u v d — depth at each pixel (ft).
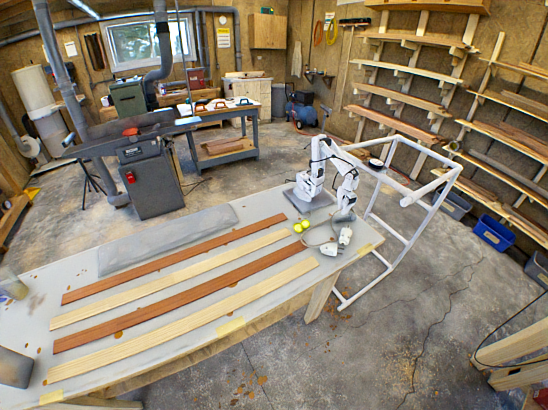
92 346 1.114
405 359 3.130
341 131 11.195
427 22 5.347
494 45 4.005
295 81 13.170
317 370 3.069
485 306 3.780
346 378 2.953
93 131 4.180
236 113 6.941
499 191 5.357
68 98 3.634
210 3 8.786
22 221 5.174
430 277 4.514
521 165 4.543
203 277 1.687
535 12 2.688
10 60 5.030
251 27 10.325
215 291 1.587
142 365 1.096
